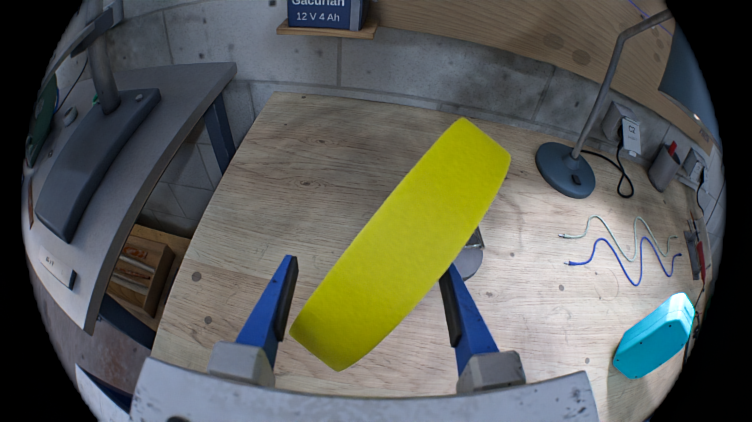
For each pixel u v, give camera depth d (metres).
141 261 0.981
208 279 0.381
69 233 0.296
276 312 0.092
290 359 0.332
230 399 0.050
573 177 0.519
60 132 0.456
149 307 0.843
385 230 0.088
